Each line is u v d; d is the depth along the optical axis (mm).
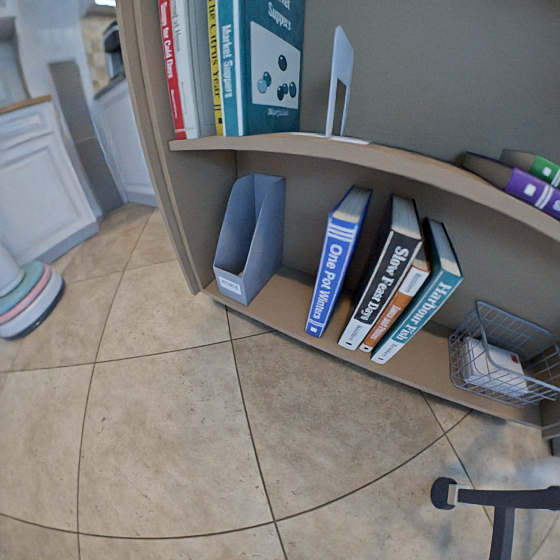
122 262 816
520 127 143
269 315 477
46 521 140
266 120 246
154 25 146
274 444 361
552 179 91
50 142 568
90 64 667
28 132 455
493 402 278
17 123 394
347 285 537
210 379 467
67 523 158
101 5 410
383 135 275
